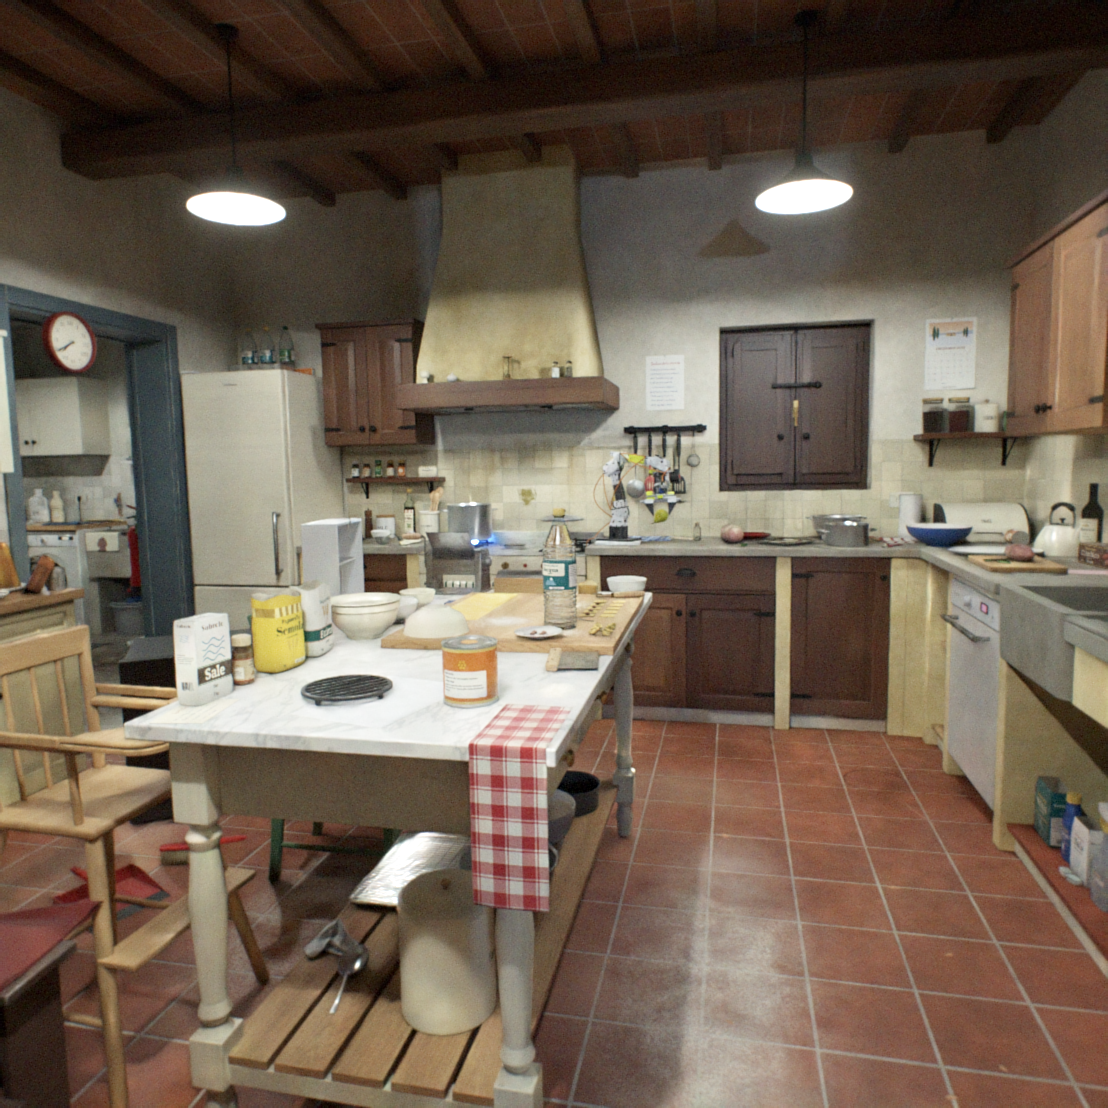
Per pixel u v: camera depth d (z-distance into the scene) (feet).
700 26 9.500
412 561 14.051
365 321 14.756
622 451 14.995
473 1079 4.825
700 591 13.089
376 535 15.195
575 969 6.888
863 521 14.196
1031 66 9.564
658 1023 6.205
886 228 13.664
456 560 9.350
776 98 10.286
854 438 14.384
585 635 6.629
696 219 14.316
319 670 5.944
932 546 12.409
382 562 14.176
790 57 9.828
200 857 4.938
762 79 9.922
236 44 10.113
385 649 6.598
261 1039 5.197
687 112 10.649
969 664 9.932
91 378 22.396
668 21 9.805
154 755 9.855
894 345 13.826
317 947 6.122
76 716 10.785
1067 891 7.376
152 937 5.646
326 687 5.258
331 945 6.179
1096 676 6.494
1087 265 8.689
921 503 13.584
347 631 6.934
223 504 14.449
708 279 14.378
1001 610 8.535
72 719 10.720
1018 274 10.778
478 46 10.212
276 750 4.859
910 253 13.623
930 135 13.374
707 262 14.350
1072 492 11.657
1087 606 8.377
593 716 6.604
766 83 9.929
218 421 14.301
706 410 14.618
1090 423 8.591
